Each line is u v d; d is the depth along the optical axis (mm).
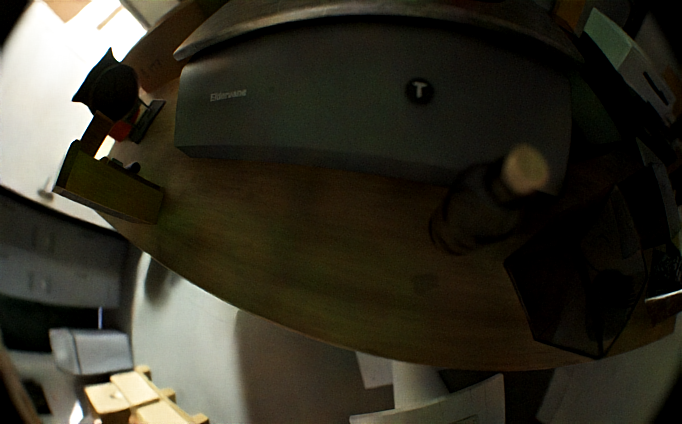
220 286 173
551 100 83
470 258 140
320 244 165
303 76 130
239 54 138
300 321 152
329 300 152
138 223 222
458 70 101
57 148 494
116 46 907
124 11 728
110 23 671
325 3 101
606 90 99
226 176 204
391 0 90
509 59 86
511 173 57
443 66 103
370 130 129
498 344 116
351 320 145
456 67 101
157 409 737
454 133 114
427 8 87
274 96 140
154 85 339
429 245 149
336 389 864
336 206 171
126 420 518
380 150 130
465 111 108
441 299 137
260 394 912
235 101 150
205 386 970
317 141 140
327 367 907
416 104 114
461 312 131
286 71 132
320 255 163
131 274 1348
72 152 91
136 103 269
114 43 864
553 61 78
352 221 165
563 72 74
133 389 759
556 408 420
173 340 1099
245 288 167
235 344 1020
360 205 167
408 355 130
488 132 107
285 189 184
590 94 109
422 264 146
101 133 139
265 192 188
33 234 443
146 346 1131
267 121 147
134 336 1181
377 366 855
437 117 114
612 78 78
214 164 213
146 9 320
